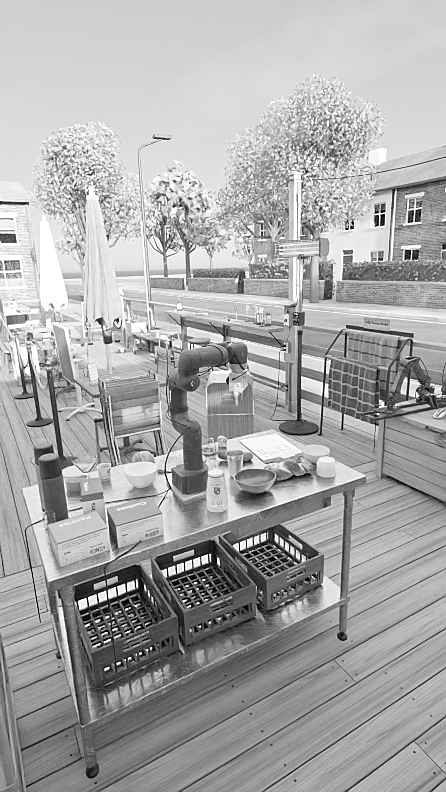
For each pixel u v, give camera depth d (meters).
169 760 1.684
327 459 1.985
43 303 7.362
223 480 1.698
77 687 1.528
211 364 1.792
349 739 1.737
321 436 4.762
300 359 4.774
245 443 2.346
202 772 1.640
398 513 3.271
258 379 5.964
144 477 1.868
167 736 1.770
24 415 5.775
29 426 5.333
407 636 2.203
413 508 3.331
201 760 1.680
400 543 2.925
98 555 1.475
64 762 1.688
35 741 1.767
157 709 1.879
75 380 4.347
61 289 7.368
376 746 1.709
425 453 3.385
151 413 3.485
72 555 1.434
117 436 3.364
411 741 1.725
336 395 4.524
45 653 2.177
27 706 1.910
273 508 1.738
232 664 2.080
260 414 5.522
